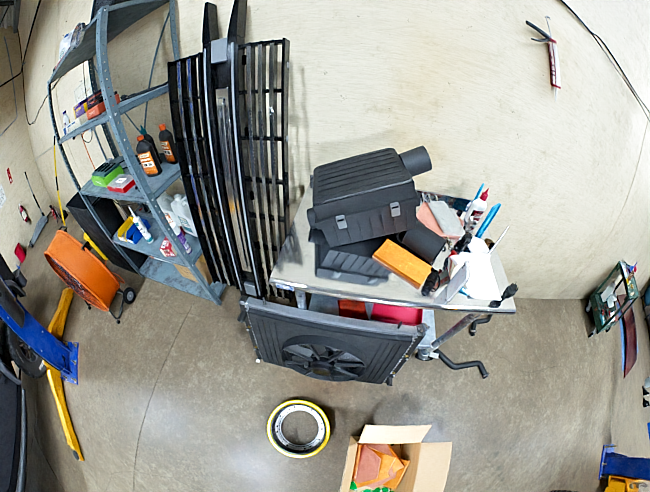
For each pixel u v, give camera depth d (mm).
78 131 573
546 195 846
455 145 848
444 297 648
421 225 742
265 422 998
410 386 1149
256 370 1228
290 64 751
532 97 566
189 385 1098
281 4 566
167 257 1196
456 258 640
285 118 763
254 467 776
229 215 1081
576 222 860
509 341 1264
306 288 686
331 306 1261
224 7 570
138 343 1233
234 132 814
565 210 849
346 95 811
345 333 872
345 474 553
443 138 842
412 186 605
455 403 1024
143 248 1238
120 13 296
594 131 450
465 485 526
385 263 740
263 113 770
